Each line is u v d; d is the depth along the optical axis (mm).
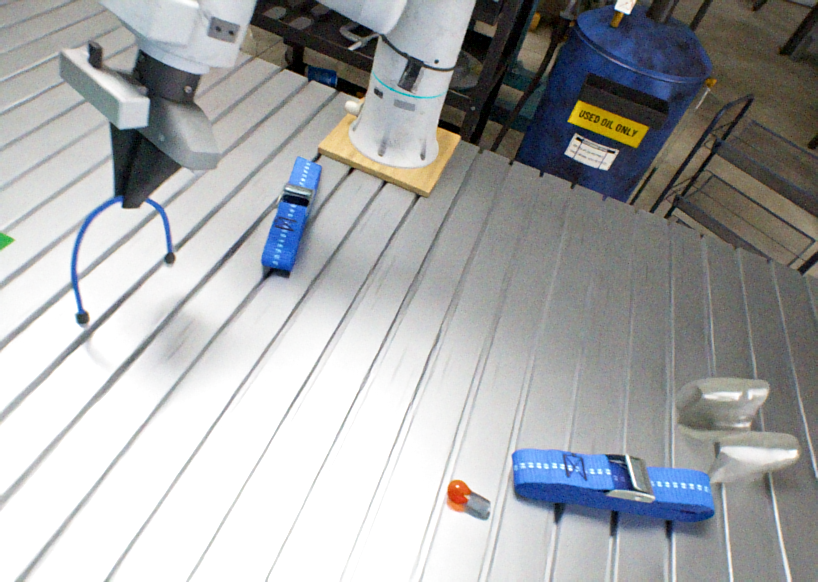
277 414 625
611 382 759
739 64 3895
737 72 3780
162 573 501
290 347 688
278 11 1808
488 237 913
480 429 667
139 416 592
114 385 609
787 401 805
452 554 564
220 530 546
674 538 627
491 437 663
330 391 658
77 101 926
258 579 514
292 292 747
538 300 837
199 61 484
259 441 600
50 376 601
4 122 855
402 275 813
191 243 769
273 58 2614
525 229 969
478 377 732
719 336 867
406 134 941
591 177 1747
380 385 678
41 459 553
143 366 631
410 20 823
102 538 510
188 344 662
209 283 729
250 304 719
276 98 1059
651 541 618
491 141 2528
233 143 940
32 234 723
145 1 433
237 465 578
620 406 751
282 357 676
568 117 1690
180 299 703
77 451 556
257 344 681
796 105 3590
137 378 620
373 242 847
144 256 737
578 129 1682
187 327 677
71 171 814
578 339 800
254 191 869
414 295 790
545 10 3487
